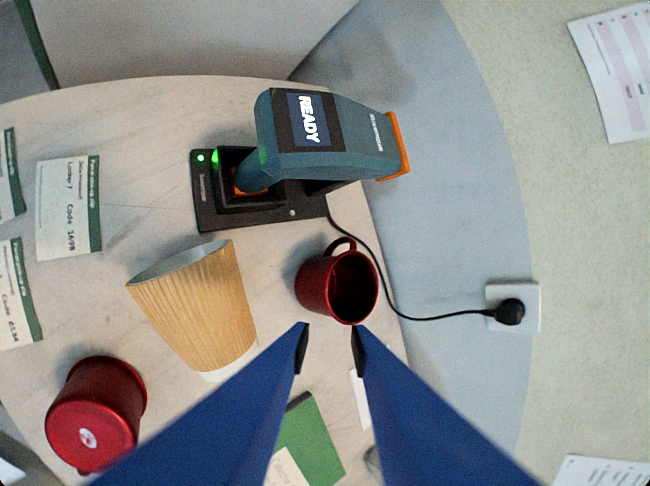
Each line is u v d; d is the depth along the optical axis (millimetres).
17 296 107
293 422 258
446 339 379
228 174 240
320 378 312
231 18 244
